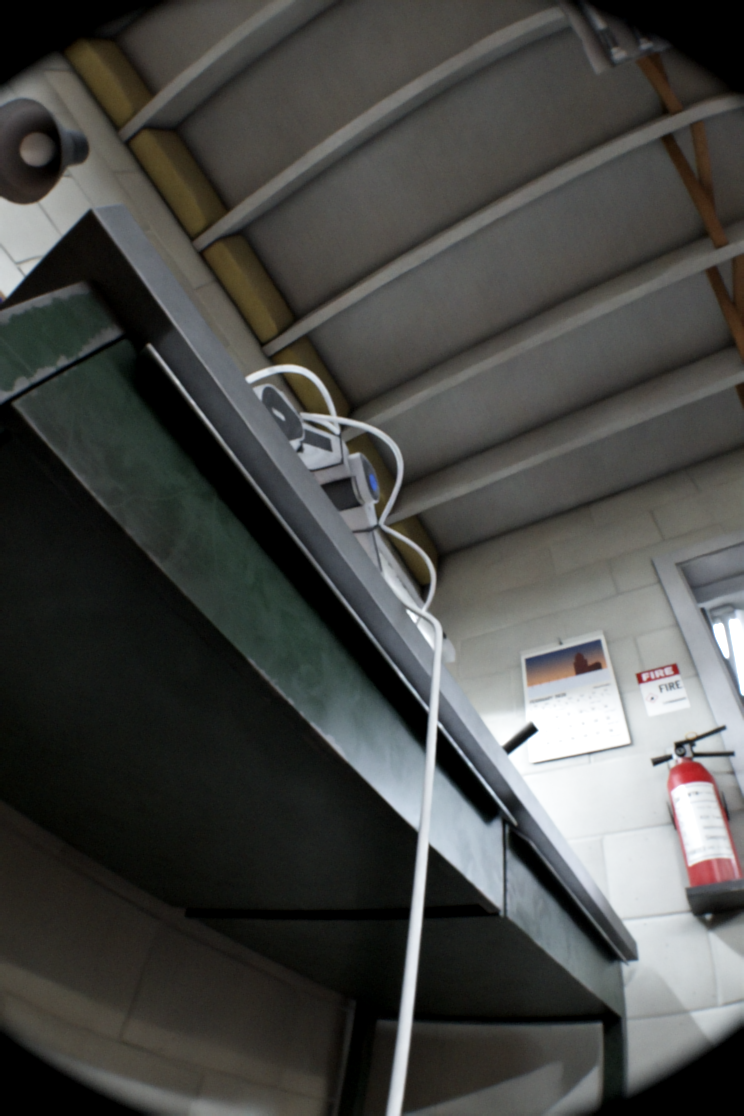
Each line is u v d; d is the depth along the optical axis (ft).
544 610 6.206
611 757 4.421
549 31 4.051
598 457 6.888
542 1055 2.990
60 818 1.907
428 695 1.634
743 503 5.709
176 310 1.059
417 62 4.591
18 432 0.794
